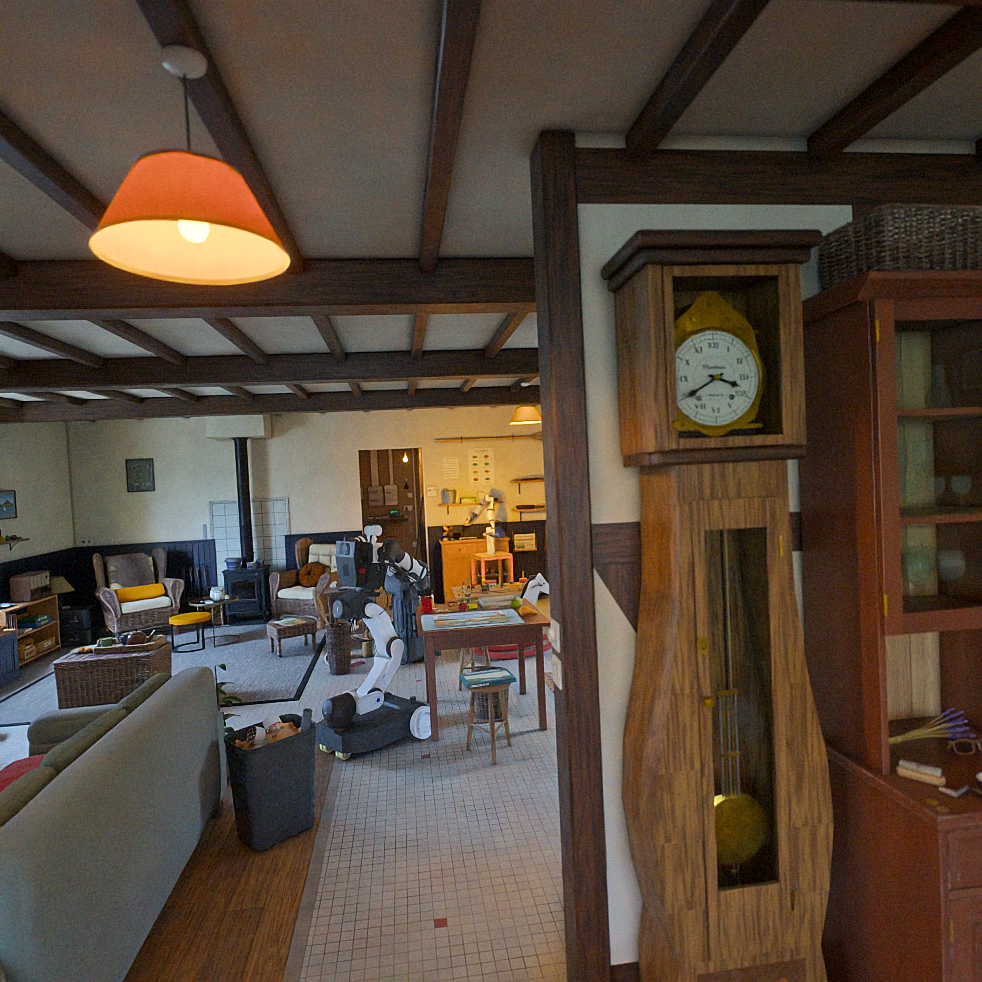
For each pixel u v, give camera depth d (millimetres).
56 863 1667
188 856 2636
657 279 1572
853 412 1662
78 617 7052
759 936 1640
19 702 5207
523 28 1369
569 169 1786
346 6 1281
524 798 3296
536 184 1851
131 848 2083
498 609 4550
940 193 1952
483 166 1976
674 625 1609
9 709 5047
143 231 1379
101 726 2365
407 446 8432
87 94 1523
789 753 1644
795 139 1890
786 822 1642
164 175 1188
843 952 1798
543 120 1733
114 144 1748
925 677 1958
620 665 1856
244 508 7923
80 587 7936
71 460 7912
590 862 1837
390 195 2147
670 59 1498
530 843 2895
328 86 1538
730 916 1628
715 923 1623
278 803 2974
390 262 2751
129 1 1240
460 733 4164
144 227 1377
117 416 6515
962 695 1887
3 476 6590
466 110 1667
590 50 1452
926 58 1466
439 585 8503
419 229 2455
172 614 7281
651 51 1466
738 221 1873
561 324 1792
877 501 1597
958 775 1601
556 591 1866
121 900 2002
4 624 5969
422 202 2214
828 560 1790
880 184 1927
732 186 1867
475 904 2503
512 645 6040
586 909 1838
